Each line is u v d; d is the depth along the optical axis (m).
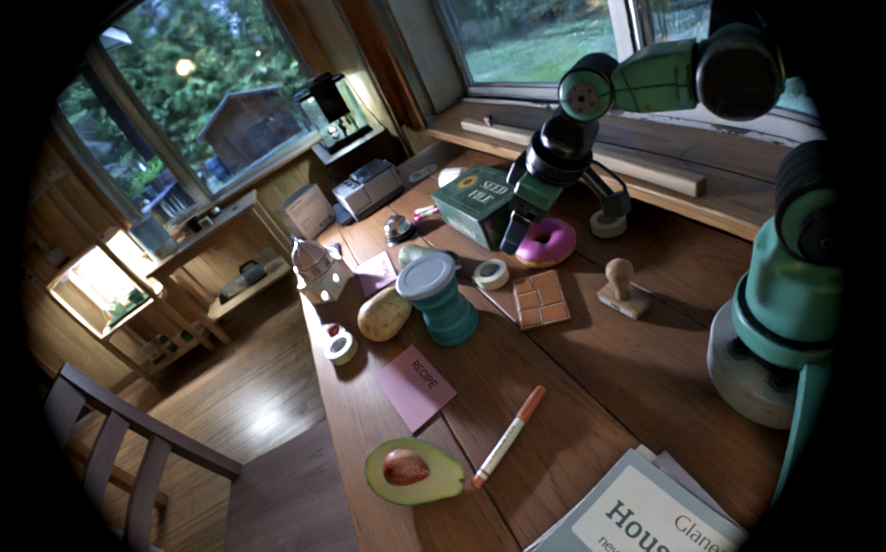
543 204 0.321
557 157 0.301
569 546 0.284
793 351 0.240
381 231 0.918
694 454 0.305
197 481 1.527
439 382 0.491
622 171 0.531
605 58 0.246
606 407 0.377
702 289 0.426
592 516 0.294
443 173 0.886
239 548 0.715
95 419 2.387
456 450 0.412
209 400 1.961
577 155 0.292
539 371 0.444
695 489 0.276
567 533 0.292
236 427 1.701
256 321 2.413
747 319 0.276
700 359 0.366
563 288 0.527
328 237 1.032
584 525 0.292
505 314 0.541
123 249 2.185
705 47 0.190
